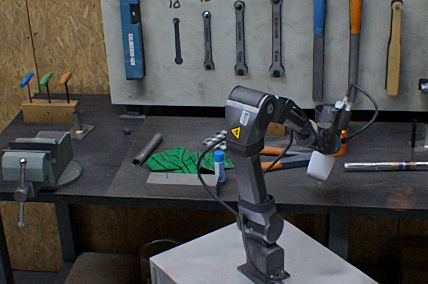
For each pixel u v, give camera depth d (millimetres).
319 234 2771
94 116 2470
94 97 2605
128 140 2310
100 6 2497
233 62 2304
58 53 2594
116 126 2398
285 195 1995
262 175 1581
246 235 1683
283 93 2327
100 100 2580
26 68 2636
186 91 2369
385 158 2149
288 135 2297
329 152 1773
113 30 2312
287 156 2182
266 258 1646
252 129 1496
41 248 2978
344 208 1991
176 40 2298
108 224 2882
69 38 2563
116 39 2324
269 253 1645
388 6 2163
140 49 2286
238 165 1557
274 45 2249
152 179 2018
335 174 2081
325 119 1773
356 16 2154
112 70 2372
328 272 1713
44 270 3025
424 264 2479
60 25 2547
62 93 2660
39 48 2595
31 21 2555
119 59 2352
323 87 2300
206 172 2118
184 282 1701
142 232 2877
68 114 2415
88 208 2862
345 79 2278
